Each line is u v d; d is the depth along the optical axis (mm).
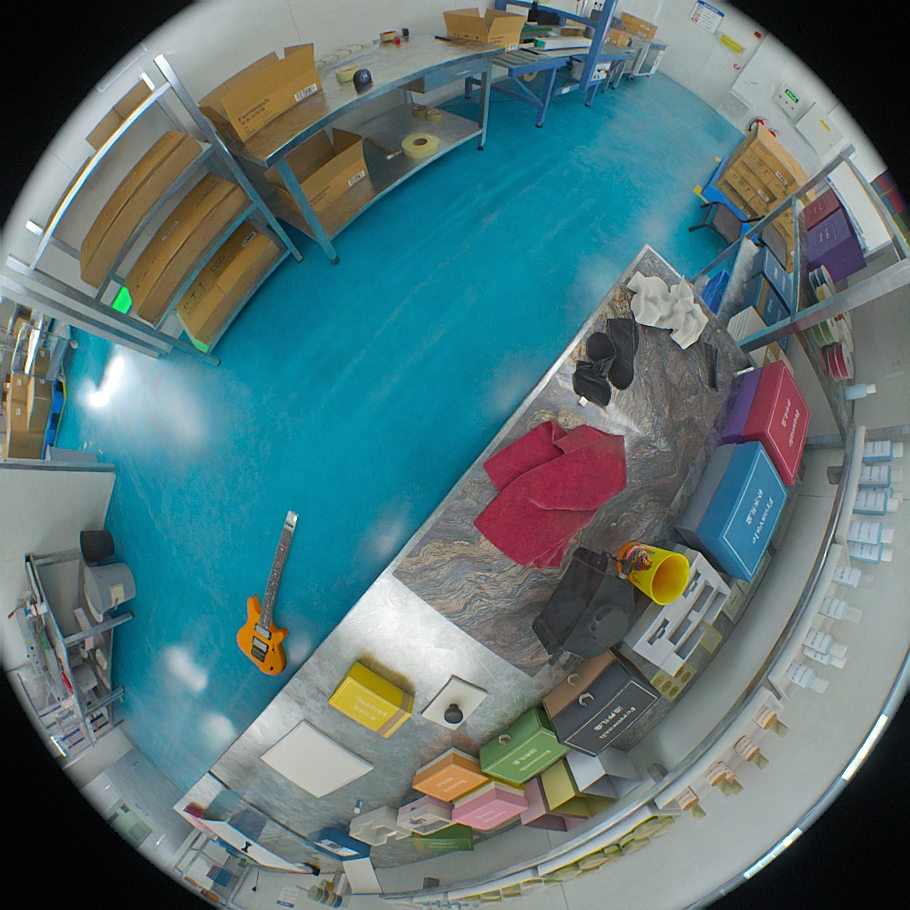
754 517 376
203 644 1193
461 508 499
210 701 1162
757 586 496
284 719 466
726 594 396
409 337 1300
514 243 1335
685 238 1369
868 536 174
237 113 442
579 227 1350
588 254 1340
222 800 414
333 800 447
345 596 1235
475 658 485
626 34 765
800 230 388
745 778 159
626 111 1466
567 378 513
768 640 372
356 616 487
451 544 496
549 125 1412
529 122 1410
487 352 1301
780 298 713
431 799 416
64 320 479
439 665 484
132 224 422
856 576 170
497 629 488
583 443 477
